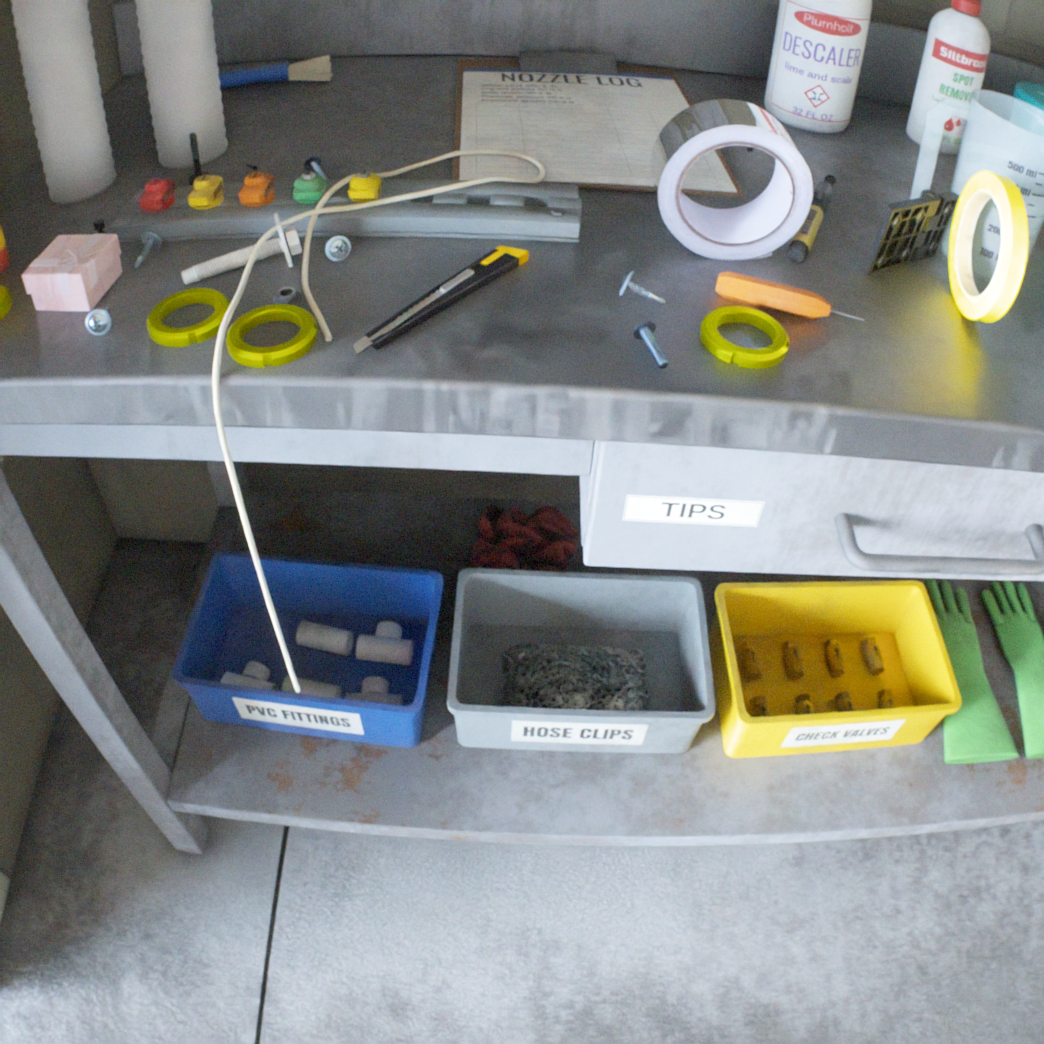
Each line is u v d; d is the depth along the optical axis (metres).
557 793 1.063
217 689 1.022
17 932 1.050
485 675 1.172
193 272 0.547
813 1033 1.010
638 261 0.580
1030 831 1.201
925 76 0.735
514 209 0.590
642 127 0.733
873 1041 0.992
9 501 0.659
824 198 0.640
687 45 0.850
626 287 0.558
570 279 0.561
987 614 1.256
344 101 0.776
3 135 0.956
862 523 0.576
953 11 0.677
